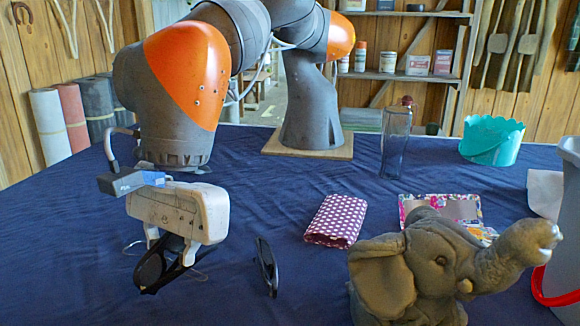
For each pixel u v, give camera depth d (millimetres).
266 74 5309
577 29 2299
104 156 1212
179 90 481
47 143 2064
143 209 572
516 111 2607
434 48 2539
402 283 442
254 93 5974
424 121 2736
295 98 1243
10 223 825
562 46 2410
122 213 874
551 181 954
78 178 1051
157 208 552
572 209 548
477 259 393
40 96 1967
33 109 2001
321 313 593
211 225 492
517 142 1149
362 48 2437
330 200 907
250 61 663
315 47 1084
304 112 1237
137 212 581
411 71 2390
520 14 2319
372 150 1302
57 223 828
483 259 385
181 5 3777
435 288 423
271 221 852
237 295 628
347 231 778
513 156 1174
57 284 644
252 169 1130
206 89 496
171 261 710
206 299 618
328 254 738
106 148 465
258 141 1374
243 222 846
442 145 1363
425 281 427
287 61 1221
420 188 1024
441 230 427
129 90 502
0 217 848
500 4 2314
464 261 404
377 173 1116
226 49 525
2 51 1862
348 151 1252
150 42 486
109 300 611
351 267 489
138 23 2780
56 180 1037
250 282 659
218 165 1156
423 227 439
